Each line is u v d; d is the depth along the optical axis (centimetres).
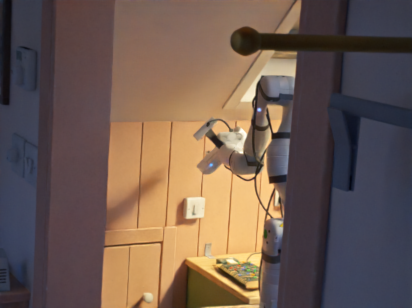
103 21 210.0
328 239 123.0
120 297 357.4
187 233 366.3
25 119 229.3
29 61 219.4
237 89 345.9
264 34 82.6
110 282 354.4
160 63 321.3
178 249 365.9
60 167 212.0
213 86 341.9
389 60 111.4
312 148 122.8
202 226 368.7
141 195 354.8
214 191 368.0
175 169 358.9
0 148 247.8
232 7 305.7
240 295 331.6
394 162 111.2
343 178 106.1
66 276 217.6
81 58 209.4
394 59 110.7
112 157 346.9
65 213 214.6
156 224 359.8
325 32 119.6
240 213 374.9
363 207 116.5
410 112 97.3
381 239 113.7
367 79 115.1
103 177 216.9
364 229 116.5
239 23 313.9
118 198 351.0
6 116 242.4
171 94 339.1
